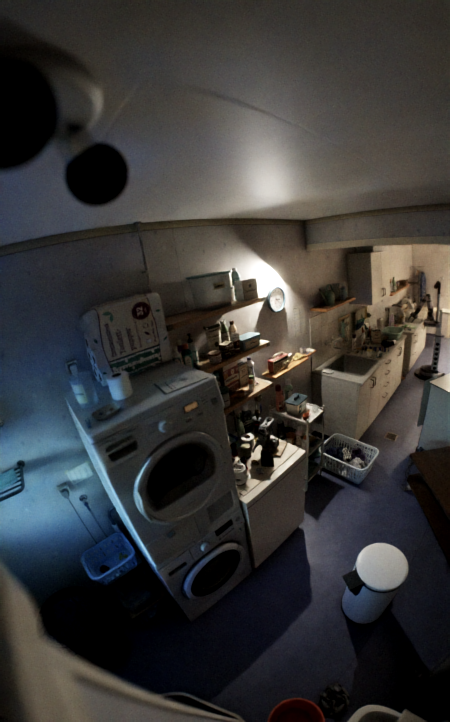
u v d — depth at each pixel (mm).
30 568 1296
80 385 1051
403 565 1081
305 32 210
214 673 1086
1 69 122
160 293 1642
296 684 951
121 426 953
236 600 1567
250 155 686
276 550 1920
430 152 599
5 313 1107
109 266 1408
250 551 1669
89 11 142
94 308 1201
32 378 1243
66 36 166
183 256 1695
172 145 551
